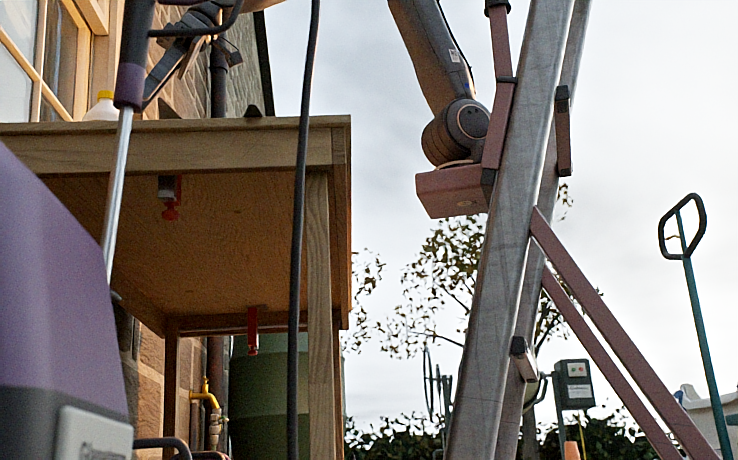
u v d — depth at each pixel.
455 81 1.606
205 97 3.501
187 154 1.118
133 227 1.507
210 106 3.627
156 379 2.423
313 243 1.100
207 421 3.056
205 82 3.542
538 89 1.384
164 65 1.385
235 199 1.391
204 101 3.473
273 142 1.126
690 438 1.169
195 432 2.870
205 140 1.126
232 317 2.222
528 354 1.349
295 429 0.867
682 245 2.974
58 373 0.577
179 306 2.119
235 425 3.381
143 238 1.571
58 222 0.656
